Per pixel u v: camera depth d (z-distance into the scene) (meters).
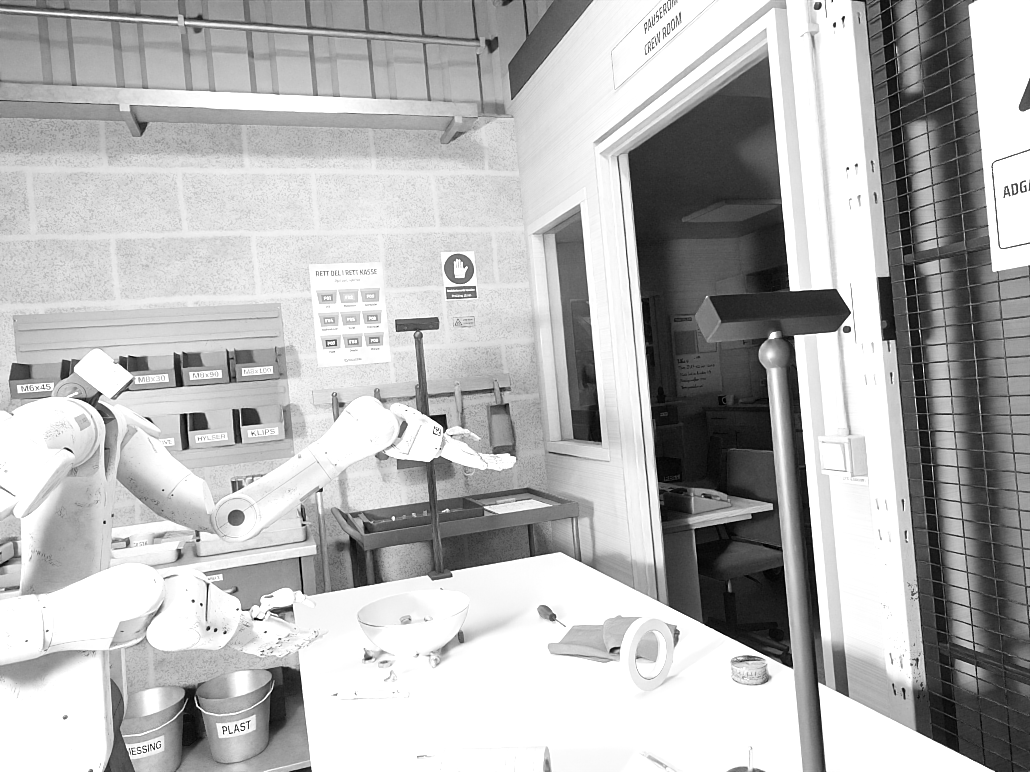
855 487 1.522
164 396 2.715
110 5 2.814
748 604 3.904
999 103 1.094
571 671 1.300
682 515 2.852
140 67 2.873
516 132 3.207
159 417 2.702
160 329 2.724
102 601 0.946
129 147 2.712
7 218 2.578
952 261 1.488
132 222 2.708
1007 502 1.520
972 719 1.470
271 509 1.319
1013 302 1.542
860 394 1.488
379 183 3.015
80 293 2.646
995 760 1.488
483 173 3.164
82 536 1.048
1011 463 1.527
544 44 2.821
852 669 1.575
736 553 3.193
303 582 2.278
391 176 3.032
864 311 1.372
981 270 1.514
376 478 2.976
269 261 2.864
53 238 2.623
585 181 2.601
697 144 4.167
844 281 1.502
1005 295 1.535
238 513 1.302
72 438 0.907
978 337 1.506
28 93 2.402
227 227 2.816
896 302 1.311
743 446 6.683
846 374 1.519
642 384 2.491
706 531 5.716
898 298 1.300
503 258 3.183
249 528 1.301
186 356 2.694
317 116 2.747
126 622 0.974
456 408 3.028
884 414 1.349
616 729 1.073
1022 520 1.532
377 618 1.520
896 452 1.348
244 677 2.501
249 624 1.094
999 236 1.111
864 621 1.531
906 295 1.291
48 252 2.616
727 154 4.420
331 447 1.363
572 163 2.691
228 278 2.812
